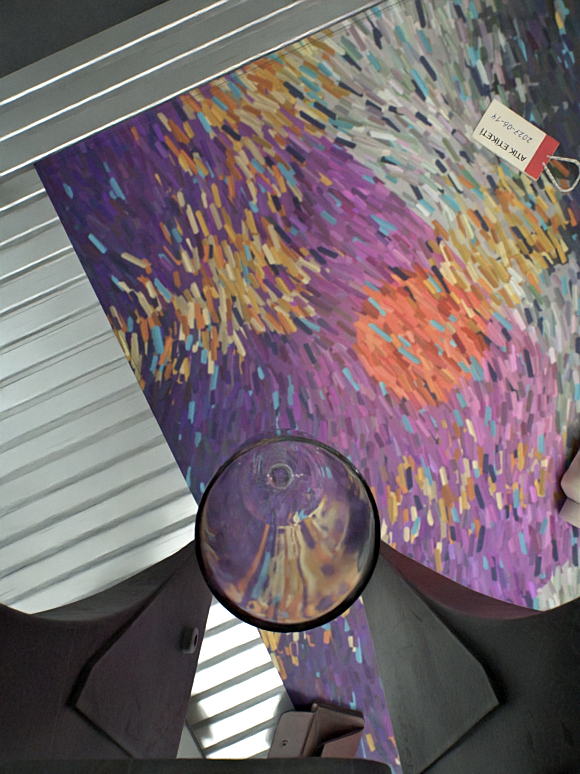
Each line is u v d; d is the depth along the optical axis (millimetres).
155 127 368
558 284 385
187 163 371
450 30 369
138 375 382
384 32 367
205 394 384
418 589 77
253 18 365
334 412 388
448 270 382
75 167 369
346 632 401
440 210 378
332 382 386
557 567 402
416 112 372
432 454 392
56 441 385
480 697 53
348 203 376
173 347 381
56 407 383
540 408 392
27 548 390
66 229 372
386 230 378
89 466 387
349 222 377
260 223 375
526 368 389
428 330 385
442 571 400
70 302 377
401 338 385
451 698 62
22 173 379
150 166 370
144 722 71
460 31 369
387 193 376
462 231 380
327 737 389
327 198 375
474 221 379
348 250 379
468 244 381
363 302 382
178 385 383
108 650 57
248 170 372
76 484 387
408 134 373
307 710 406
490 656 52
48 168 368
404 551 398
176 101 367
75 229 372
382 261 380
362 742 409
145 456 387
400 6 366
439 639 66
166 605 81
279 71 368
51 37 1066
